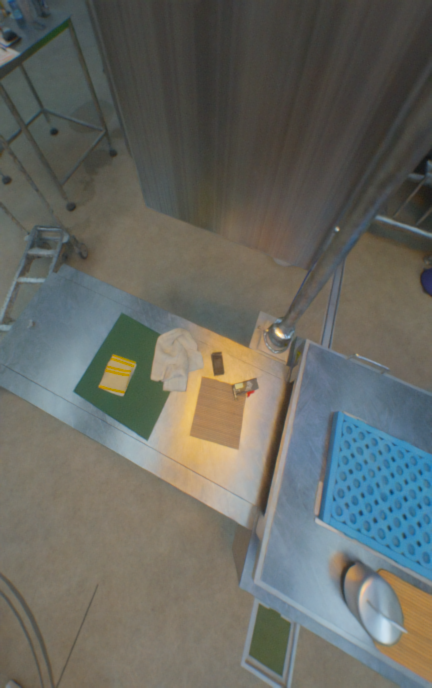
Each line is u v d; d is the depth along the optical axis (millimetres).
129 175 2517
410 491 641
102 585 1314
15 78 3154
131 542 1386
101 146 2681
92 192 2415
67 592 1301
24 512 1428
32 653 1213
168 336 924
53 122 2824
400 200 2461
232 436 799
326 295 2025
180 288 2021
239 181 516
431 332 1918
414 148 302
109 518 1426
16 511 1429
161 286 2025
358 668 1217
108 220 2283
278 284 2056
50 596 1293
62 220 2271
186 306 1959
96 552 1366
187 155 519
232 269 2103
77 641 1232
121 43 405
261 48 337
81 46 3501
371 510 615
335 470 645
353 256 2183
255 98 387
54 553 1360
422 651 539
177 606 1289
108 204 2359
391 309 1988
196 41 361
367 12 276
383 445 670
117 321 945
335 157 405
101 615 1270
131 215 2312
